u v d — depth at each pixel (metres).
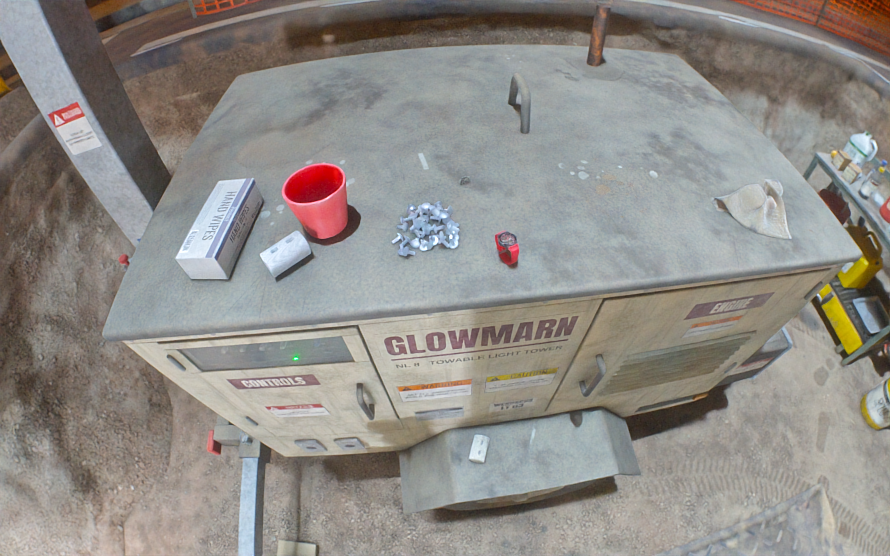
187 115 2.090
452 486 1.067
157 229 0.700
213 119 0.963
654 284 0.629
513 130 0.874
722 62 2.221
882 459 1.568
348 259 0.644
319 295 0.601
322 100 0.983
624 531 1.548
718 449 1.747
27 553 0.929
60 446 1.293
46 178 1.493
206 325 0.569
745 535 1.465
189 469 1.673
